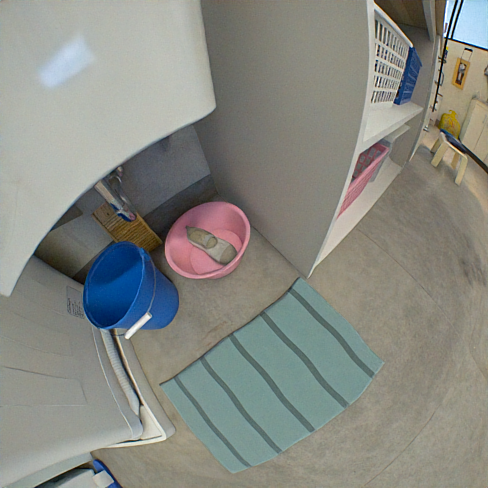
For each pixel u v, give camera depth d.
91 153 0.106
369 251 0.507
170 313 0.465
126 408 0.242
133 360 0.397
